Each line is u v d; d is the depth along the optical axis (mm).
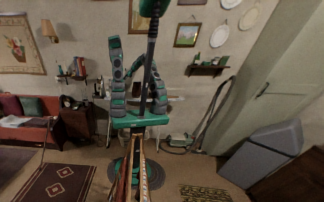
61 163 1876
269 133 1167
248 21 1260
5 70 1887
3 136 1981
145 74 880
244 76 1452
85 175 1697
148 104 1980
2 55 1755
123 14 1341
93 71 1755
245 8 1212
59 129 1948
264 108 1404
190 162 1908
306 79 1184
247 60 1431
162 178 1665
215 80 1648
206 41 1404
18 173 1724
